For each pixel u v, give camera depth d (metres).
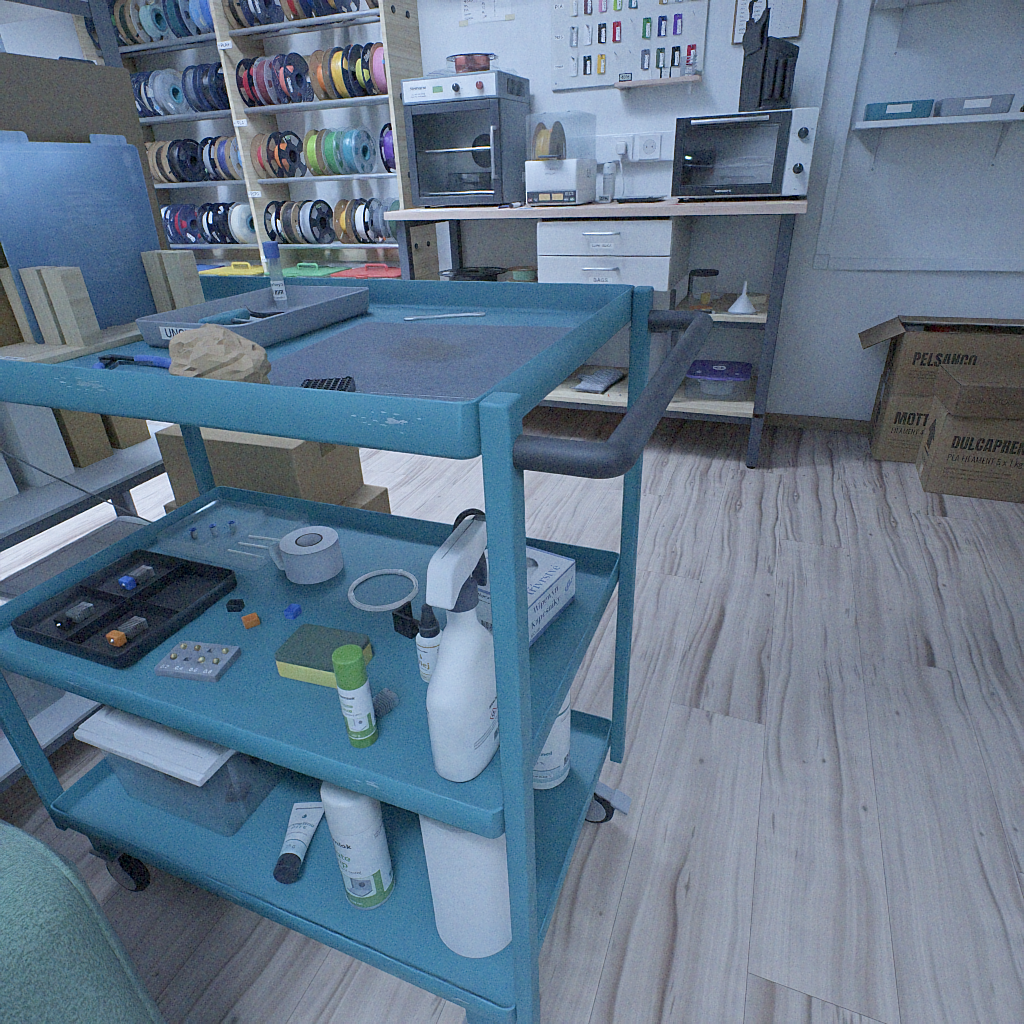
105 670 0.780
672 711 1.357
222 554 1.016
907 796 1.156
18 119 0.668
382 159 2.703
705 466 2.457
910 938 0.946
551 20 2.451
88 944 0.489
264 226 3.075
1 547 1.068
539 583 0.801
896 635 1.546
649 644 1.551
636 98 2.472
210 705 0.721
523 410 0.457
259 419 0.444
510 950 0.783
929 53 2.110
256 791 1.001
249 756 1.063
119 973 0.527
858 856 1.060
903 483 2.266
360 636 0.769
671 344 2.357
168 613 0.859
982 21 2.032
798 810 1.139
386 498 1.360
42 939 0.451
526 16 2.487
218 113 2.917
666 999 0.888
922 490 2.213
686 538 1.987
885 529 1.990
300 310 0.714
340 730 0.681
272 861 0.897
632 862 1.065
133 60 3.184
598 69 2.460
